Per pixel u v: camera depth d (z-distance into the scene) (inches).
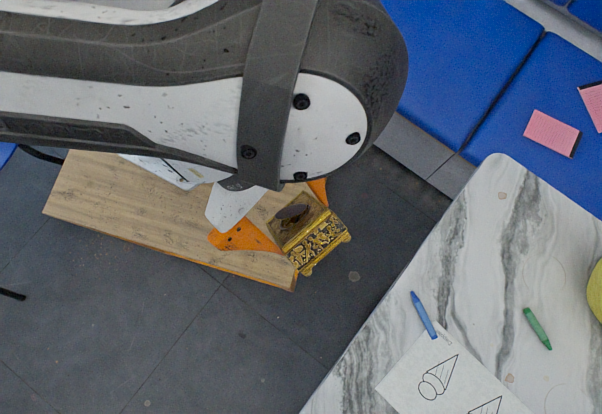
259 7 6.10
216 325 56.87
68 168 30.66
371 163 62.03
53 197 30.18
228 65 6.25
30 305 57.07
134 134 7.24
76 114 6.97
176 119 6.96
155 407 54.59
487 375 28.51
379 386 28.26
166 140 7.43
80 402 54.59
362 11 6.48
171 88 6.58
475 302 29.53
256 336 56.64
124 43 6.22
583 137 43.56
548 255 30.31
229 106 6.64
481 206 31.01
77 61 6.24
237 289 57.91
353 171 61.73
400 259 59.10
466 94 44.54
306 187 30.61
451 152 47.36
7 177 60.80
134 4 8.80
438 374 28.47
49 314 56.86
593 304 28.77
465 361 28.68
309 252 17.43
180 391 55.05
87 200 30.17
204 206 30.20
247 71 6.17
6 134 7.29
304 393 55.21
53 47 6.15
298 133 6.90
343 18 6.32
